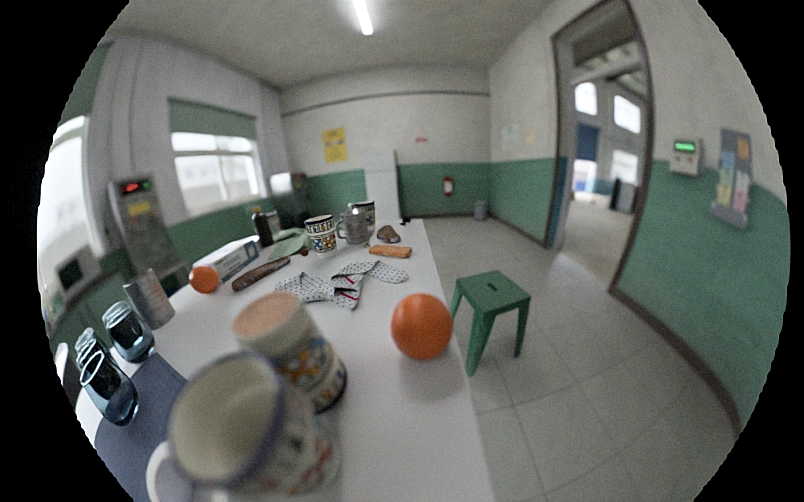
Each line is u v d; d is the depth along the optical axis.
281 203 2.902
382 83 2.745
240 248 0.443
